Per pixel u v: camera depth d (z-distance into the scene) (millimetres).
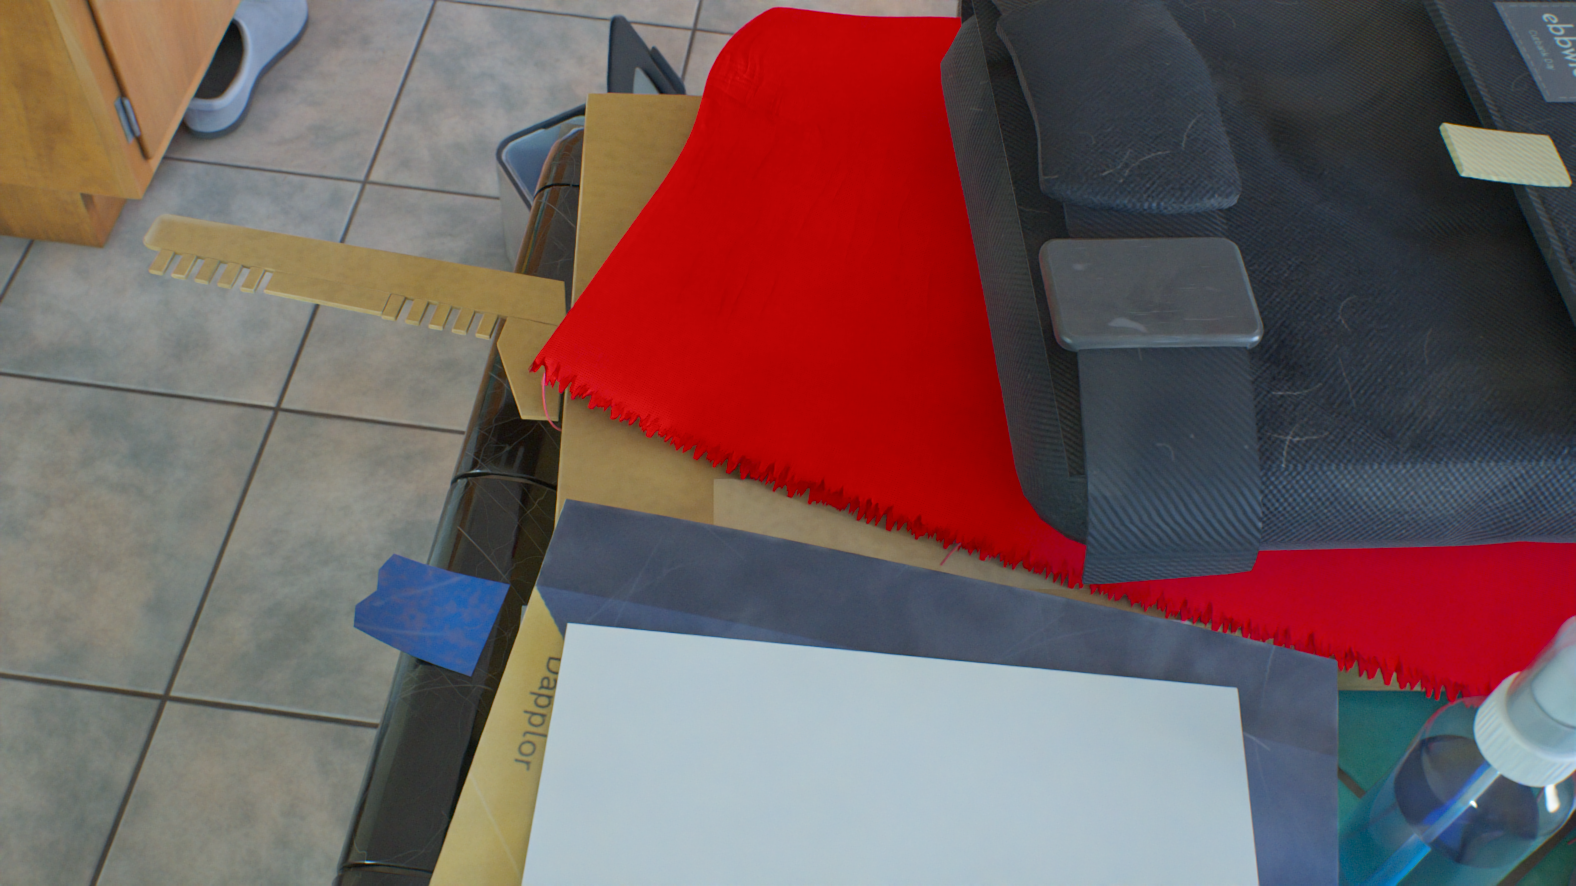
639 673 441
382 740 512
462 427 1716
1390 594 497
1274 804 432
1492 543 493
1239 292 480
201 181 1913
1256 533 461
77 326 1773
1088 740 437
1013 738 436
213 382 1736
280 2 2034
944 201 590
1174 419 460
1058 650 454
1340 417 472
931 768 429
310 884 1413
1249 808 428
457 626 532
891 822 420
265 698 1517
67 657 1533
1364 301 497
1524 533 482
